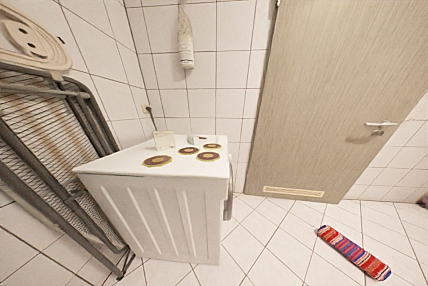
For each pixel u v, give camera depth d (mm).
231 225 847
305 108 722
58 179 374
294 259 654
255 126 835
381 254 680
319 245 724
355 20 527
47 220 342
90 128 462
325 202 1046
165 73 732
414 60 558
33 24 316
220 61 680
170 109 838
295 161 901
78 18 421
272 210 978
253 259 653
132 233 530
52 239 381
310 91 677
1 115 278
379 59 574
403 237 773
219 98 776
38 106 333
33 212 322
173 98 800
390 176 952
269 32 605
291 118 761
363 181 996
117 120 593
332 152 825
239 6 570
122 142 627
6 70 283
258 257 663
